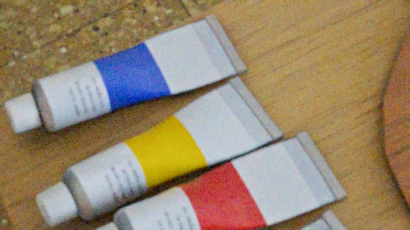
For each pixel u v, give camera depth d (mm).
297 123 535
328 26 563
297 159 519
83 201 499
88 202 500
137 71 545
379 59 548
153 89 543
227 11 576
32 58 1558
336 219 502
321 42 558
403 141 516
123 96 540
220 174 511
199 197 497
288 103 541
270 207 503
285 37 563
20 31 1587
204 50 560
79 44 1561
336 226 500
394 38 554
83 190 499
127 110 551
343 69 548
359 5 567
